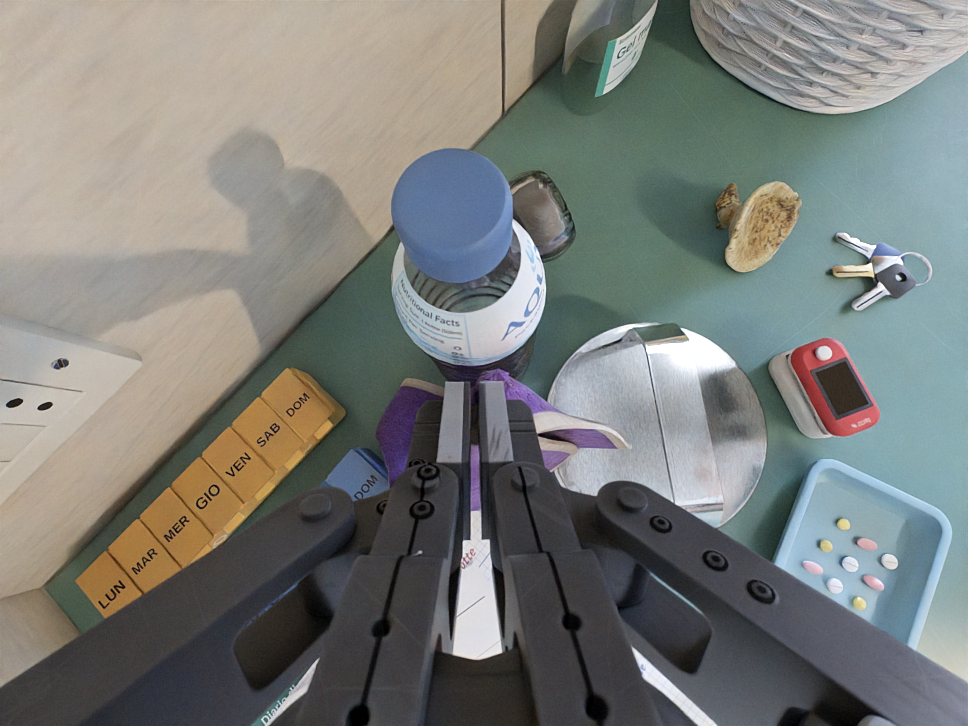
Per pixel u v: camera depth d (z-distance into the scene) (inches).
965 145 13.33
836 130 13.59
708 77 14.12
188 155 7.36
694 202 13.31
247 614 2.39
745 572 2.51
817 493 11.44
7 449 8.02
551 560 2.34
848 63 11.82
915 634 10.32
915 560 10.95
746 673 2.37
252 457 11.33
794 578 2.48
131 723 2.02
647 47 14.43
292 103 8.21
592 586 2.20
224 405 12.70
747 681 2.38
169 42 6.13
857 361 12.21
